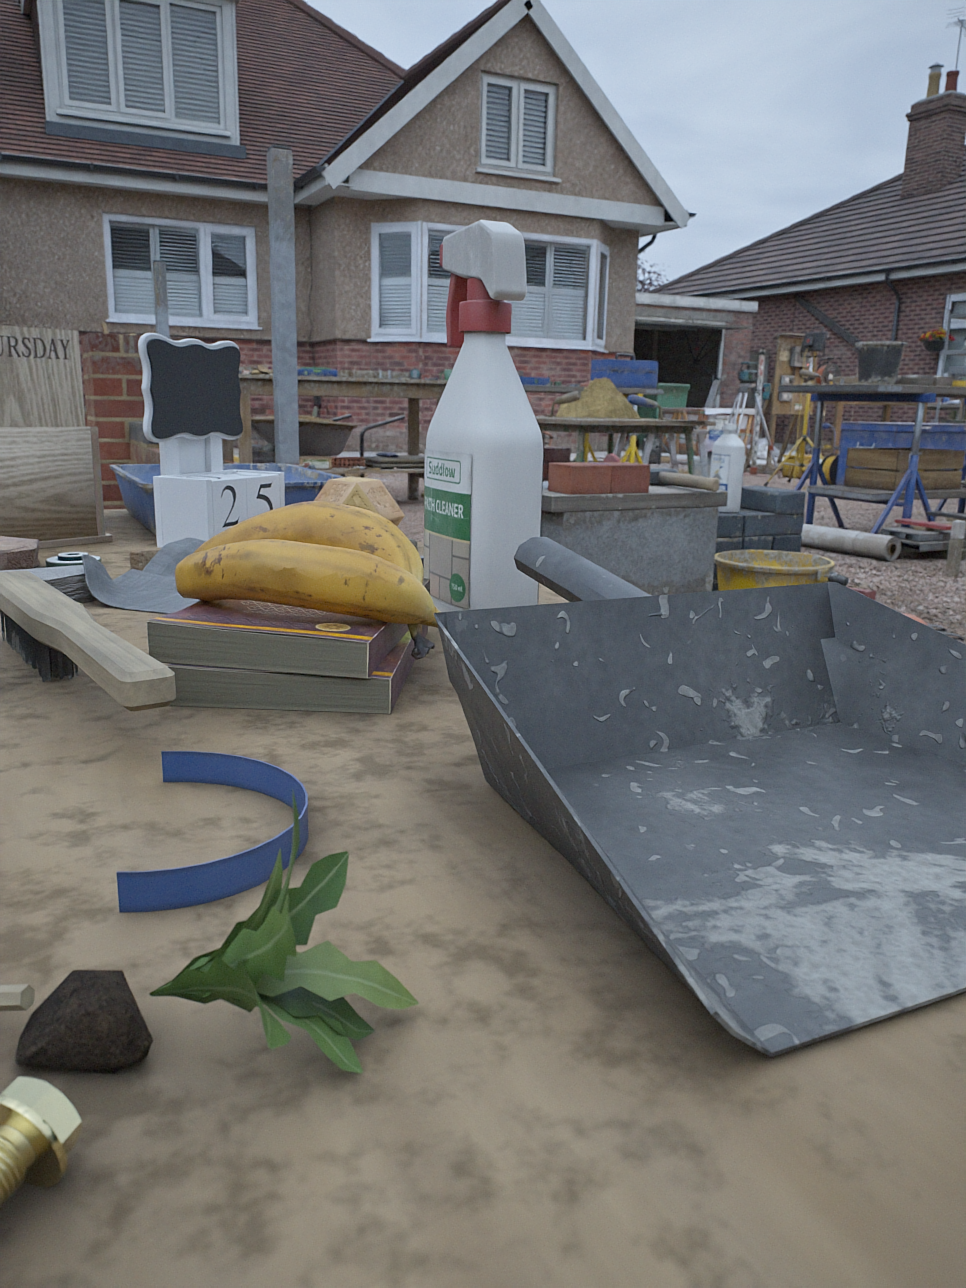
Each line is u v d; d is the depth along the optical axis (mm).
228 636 463
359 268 11645
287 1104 207
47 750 411
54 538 955
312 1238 174
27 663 540
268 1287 164
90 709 465
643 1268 170
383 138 10811
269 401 12494
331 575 468
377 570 475
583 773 390
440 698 494
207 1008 239
